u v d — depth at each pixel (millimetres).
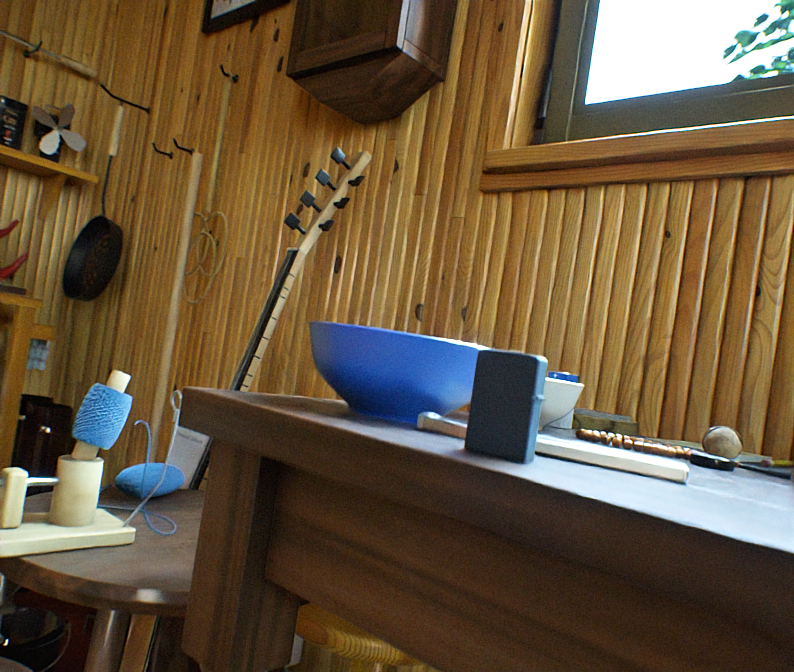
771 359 833
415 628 381
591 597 316
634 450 574
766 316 841
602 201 1008
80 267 2016
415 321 1220
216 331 1643
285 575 458
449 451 355
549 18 1167
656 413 918
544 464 367
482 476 318
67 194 2170
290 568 455
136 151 2034
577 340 1006
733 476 487
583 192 1029
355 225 1354
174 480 883
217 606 473
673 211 932
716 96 949
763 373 836
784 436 813
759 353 841
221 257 1607
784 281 836
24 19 2024
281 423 419
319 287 1410
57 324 2189
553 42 1185
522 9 1117
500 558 350
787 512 330
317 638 864
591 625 314
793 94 883
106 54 2216
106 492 865
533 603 335
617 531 272
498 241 1120
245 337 1558
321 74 1281
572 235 1031
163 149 1918
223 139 1715
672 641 290
